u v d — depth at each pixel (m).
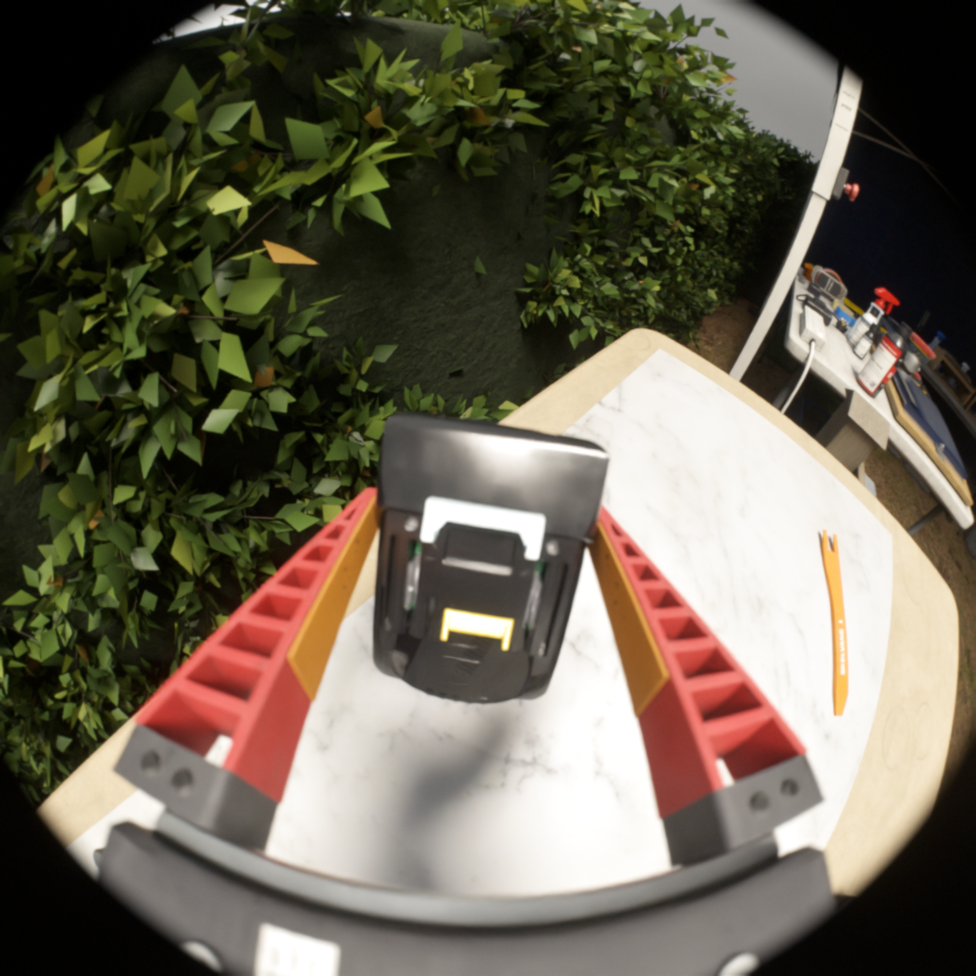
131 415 0.200
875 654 0.190
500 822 0.149
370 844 0.134
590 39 0.151
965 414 0.858
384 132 0.222
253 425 0.342
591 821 0.148
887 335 0.394
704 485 0.299
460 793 0.159
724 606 0.232
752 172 0.958
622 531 0.111
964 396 0.854
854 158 0.884
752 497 0.295
